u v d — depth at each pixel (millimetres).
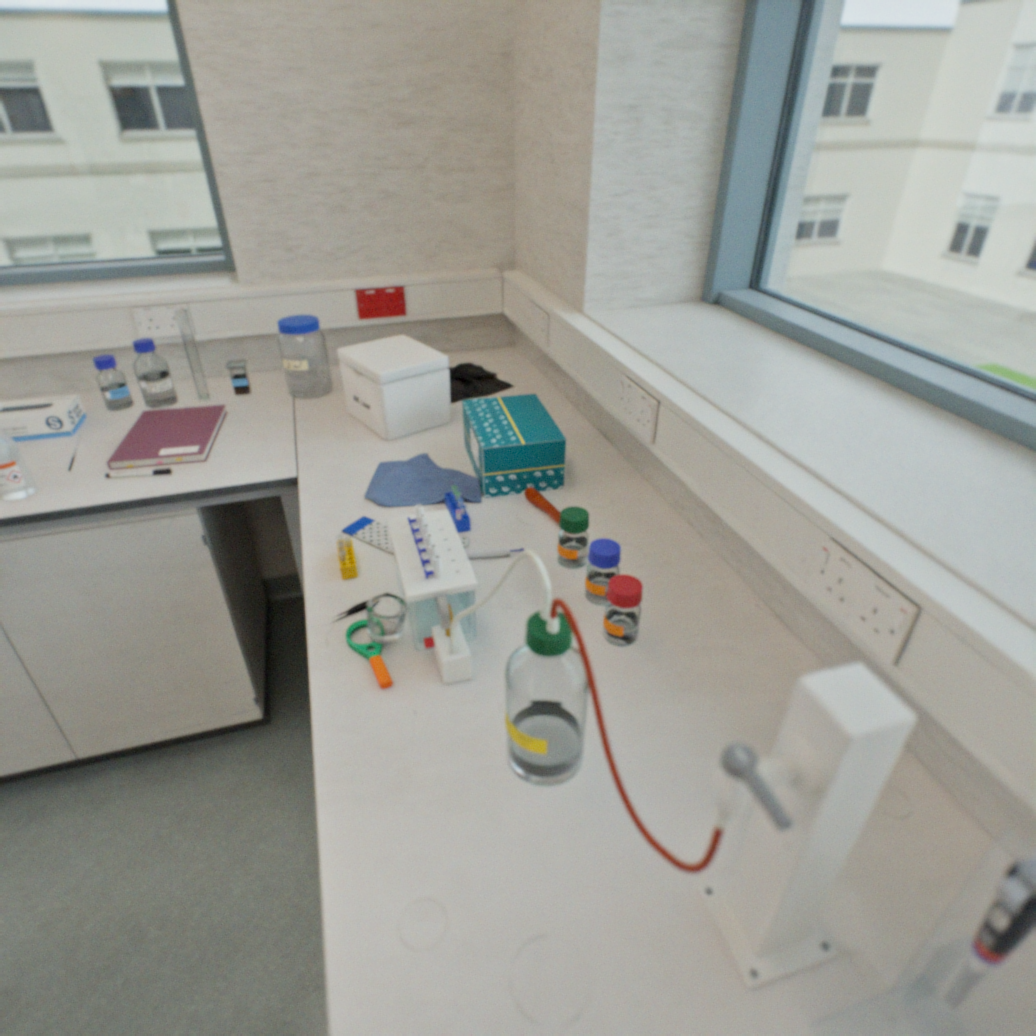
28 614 1536
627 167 1496
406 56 1751
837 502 878
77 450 1609
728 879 707
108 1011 1386
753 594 1123
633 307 1683
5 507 1385
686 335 1480
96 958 1472
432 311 2069
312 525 1317
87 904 1572
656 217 1576
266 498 2285
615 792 806
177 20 1721
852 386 1213
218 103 1690
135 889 1601
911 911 685
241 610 1856
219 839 1707
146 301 1826
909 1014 609
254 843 1697
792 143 1531
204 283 1941
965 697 691
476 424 1432
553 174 1691
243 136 1741
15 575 1478
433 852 743
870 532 817
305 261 1943
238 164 1771
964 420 1083
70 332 1814
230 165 1767
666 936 667
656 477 1414
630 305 1677
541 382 1968
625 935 668
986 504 861
